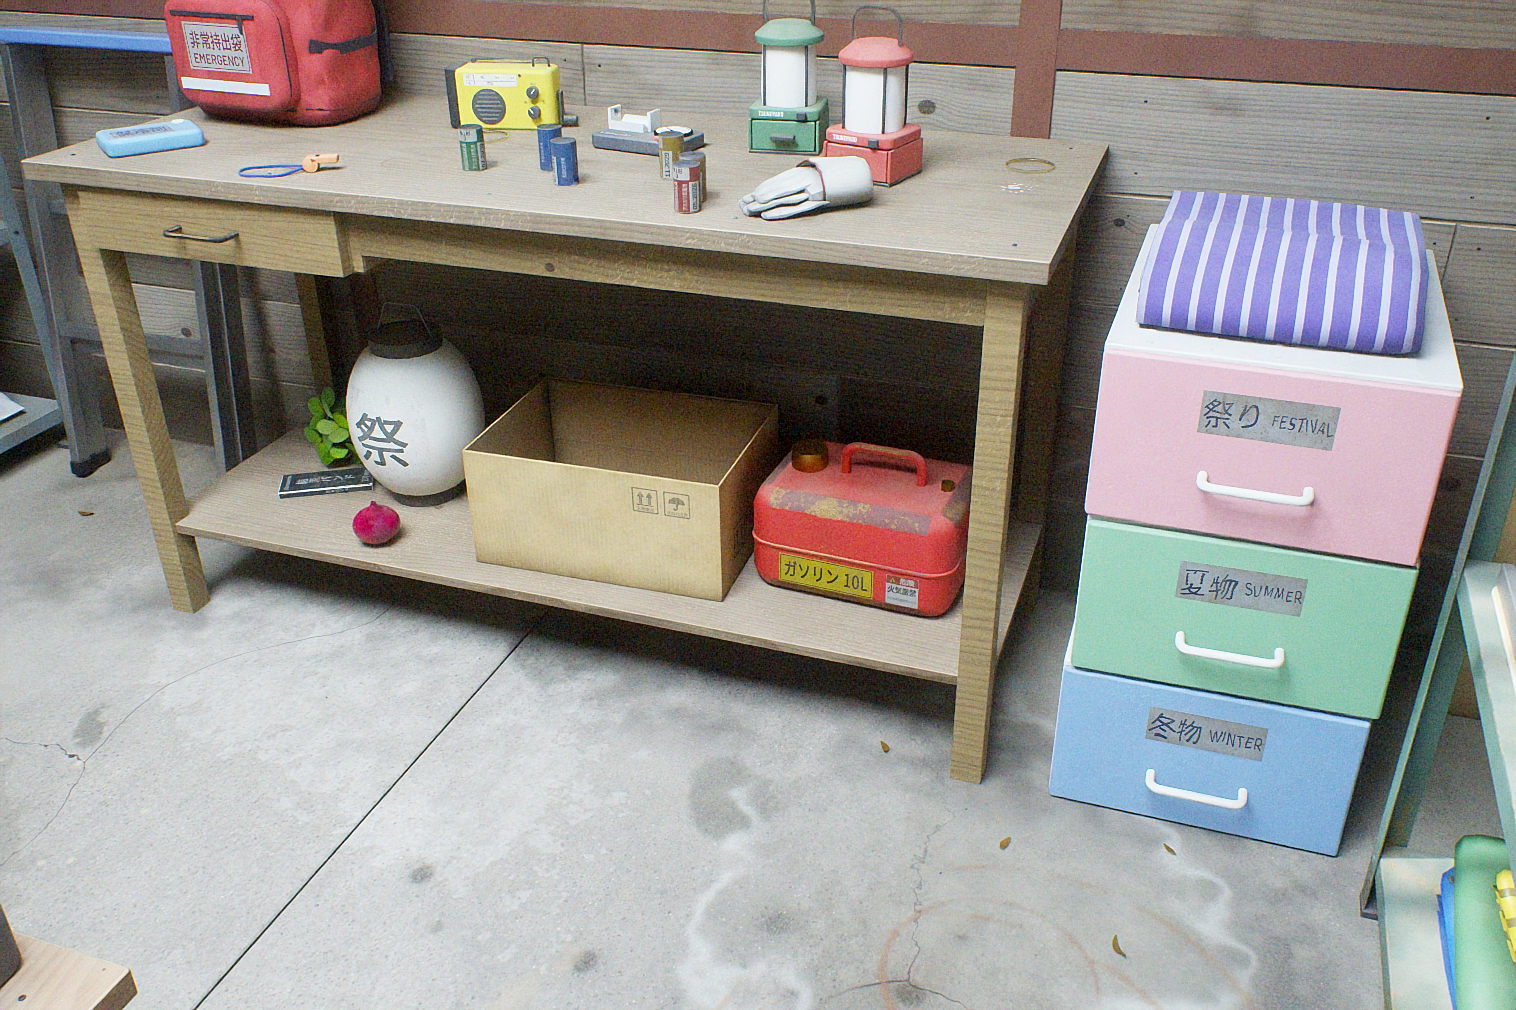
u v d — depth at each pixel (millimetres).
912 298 1613
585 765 1964
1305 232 1680
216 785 1931
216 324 2547
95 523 2616
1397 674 2144
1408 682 2126
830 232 1604
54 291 2637
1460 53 1780
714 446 2239
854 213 1673
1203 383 1543
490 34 2237
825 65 2076
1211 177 1962
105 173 1898
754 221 1646
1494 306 1914
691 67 2150
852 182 1658
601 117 2155
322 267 1861
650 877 1763
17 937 1080
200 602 2339
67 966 1053
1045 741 2004
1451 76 1796
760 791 1911
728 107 2160
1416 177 1871
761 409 2179
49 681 2158
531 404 2238
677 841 1822
